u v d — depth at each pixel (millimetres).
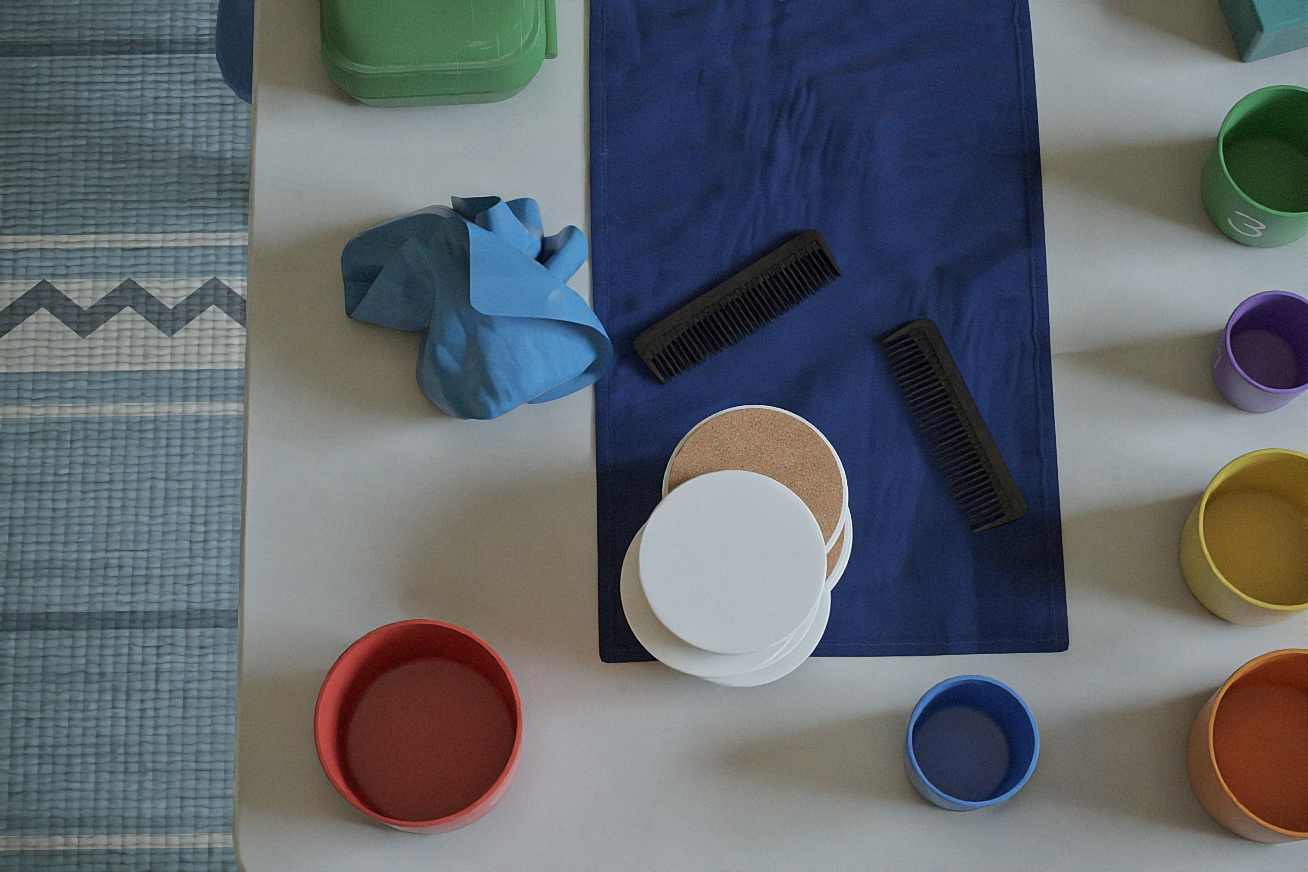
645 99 1196
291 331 1166
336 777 1056
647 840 1103
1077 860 1101
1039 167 1187
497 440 1152
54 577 1664
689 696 1120
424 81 1154
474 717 1114
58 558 1667
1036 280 1172
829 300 1169
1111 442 1152
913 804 1107
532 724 1116
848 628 1127
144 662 1648
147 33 1769
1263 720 1114
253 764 1111
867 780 1110
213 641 1652
